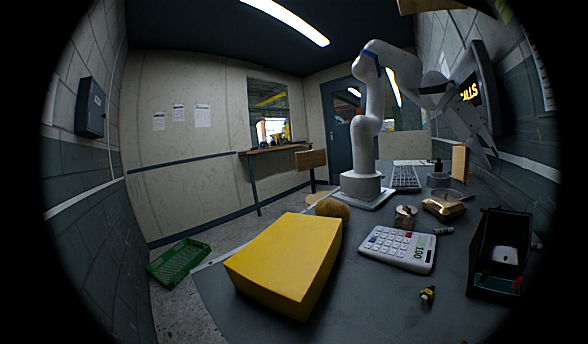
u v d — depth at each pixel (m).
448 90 0.219
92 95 0.225
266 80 2.291
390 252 0.204
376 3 0.844
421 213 0.315
